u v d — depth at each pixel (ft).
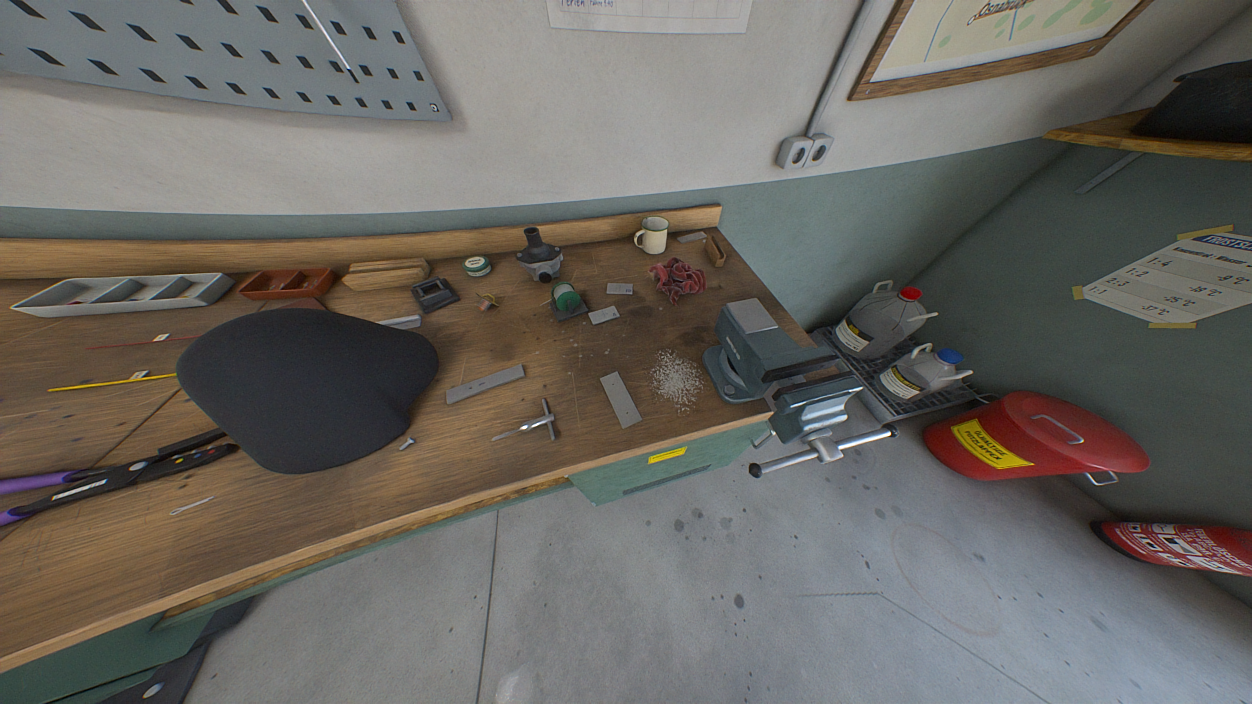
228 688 3.061
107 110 1.764
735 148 2.595
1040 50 2.793
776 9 2.008
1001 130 3.347
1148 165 3.529
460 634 3.155
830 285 4.820
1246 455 3.482
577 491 3.999
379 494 1.385
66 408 1.661
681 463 2.942
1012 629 3.399
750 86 2.273
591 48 1.881
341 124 1.888
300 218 2.207
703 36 1.987
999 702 3.098
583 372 1.848
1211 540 3.476
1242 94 2.702
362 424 1.431
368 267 2.298
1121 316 3.760
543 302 2.262
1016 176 4.000
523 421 1.623
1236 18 3.242
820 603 3.369
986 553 3.779
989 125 3.247
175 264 2.234
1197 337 3.486
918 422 4.835
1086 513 4.152
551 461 1.487
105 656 2.698
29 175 1.913
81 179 1.938
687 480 4.127
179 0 1.511
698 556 3.576
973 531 3.911
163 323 2.008
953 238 4.725
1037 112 3.317
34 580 1.268
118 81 1.649
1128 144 2.992
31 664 2.499
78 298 2.095
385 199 2.216
